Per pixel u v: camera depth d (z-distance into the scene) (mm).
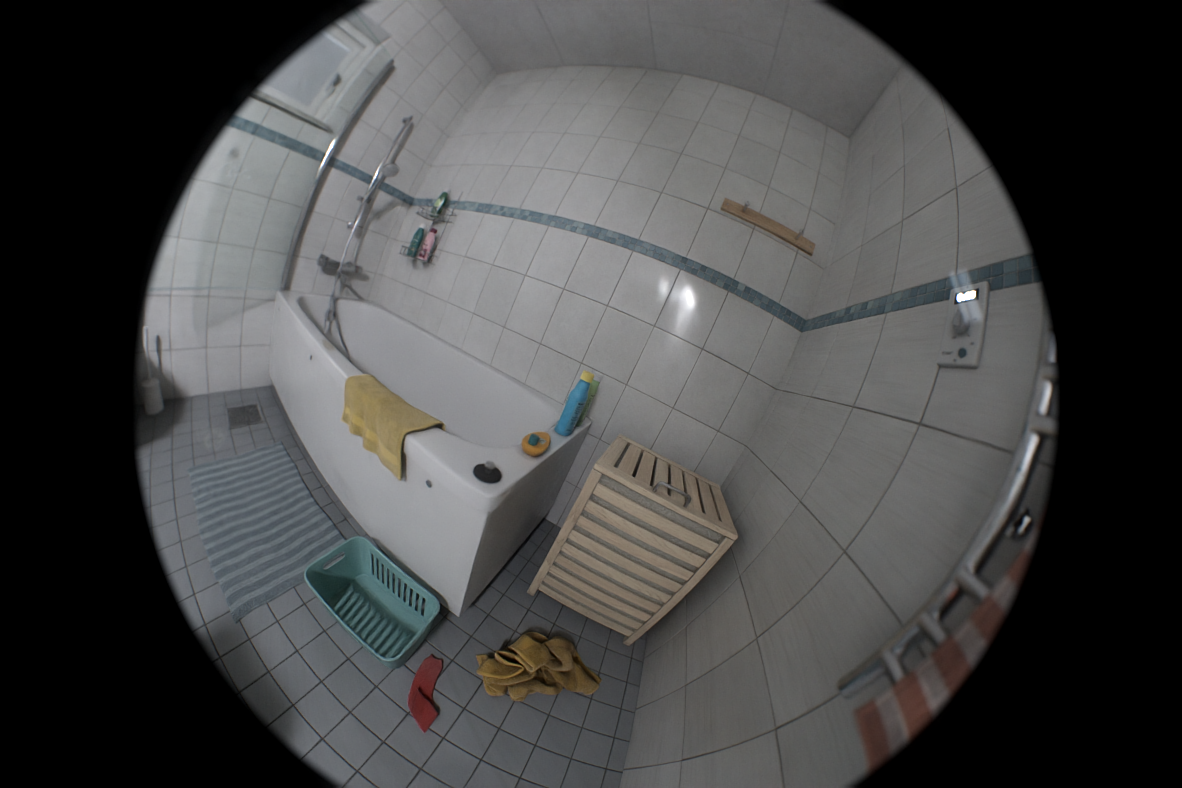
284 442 675
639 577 667
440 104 833
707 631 502
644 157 857
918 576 137
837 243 660
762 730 168
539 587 764
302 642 233
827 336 627
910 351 285
